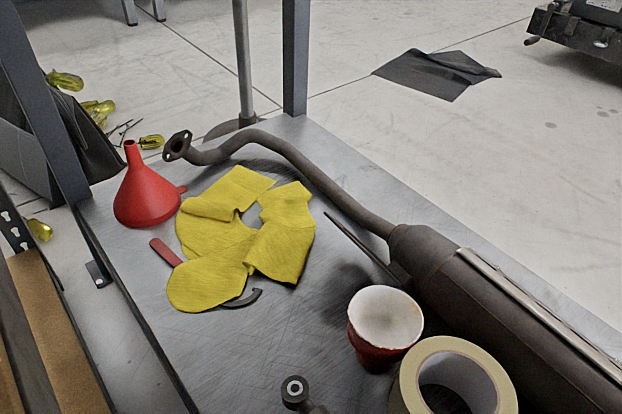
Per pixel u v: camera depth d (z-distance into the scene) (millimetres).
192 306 573
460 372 476
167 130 1240
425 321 571
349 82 1496
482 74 1547
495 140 1253
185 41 1710
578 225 1002
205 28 1815
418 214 722
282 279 605
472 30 1891
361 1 2134
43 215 974
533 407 492
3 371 200
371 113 1344
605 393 411
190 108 1334
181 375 507
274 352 532
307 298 591
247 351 532
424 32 1856
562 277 887
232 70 1534
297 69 864
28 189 1037
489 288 495
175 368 513
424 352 456
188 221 690
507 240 959
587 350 439
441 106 1389
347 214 703
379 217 656
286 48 847
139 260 632
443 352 457
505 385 433
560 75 1586
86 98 1361
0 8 512
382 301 521
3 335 227
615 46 1426
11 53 544
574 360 434
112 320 783
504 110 1383
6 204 705
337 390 500
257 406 484
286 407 460
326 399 492
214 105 1351
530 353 448
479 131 1286
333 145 862
